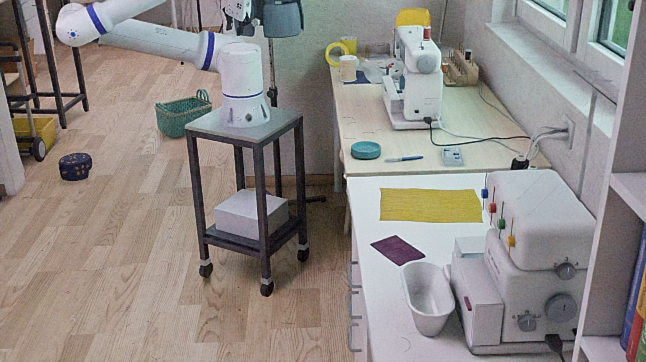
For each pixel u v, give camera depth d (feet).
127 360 8.120
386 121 8.298
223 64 8.374
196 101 15.236
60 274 9.832
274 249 9.090
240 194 9.674
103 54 20.772
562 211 4.177
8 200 12.005
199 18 19.845
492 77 9.554
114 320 8.827
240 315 8.865
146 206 11.685
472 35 10.613
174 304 9.114
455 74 9.484
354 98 9.097
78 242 10.640
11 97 13.160
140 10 8.011
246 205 9.367
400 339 4.593
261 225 8.733
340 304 9.033
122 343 8.406
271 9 9.544
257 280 9.583
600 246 3.339
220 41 8.823
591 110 4.202
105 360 8.129
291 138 11.898
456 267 4.748
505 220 4.323
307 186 12.248
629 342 3.366
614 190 3.206
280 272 9.754
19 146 13.778
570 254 4.085
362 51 11.263
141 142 14.307
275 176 11.076
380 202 6.379
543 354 4.426
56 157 13.687
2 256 10.313
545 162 7.118
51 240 10.714
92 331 8.632
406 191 6.578
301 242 9.840
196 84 17.847
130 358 8.152
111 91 17.470
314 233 10.731
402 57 8.116
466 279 4.493
